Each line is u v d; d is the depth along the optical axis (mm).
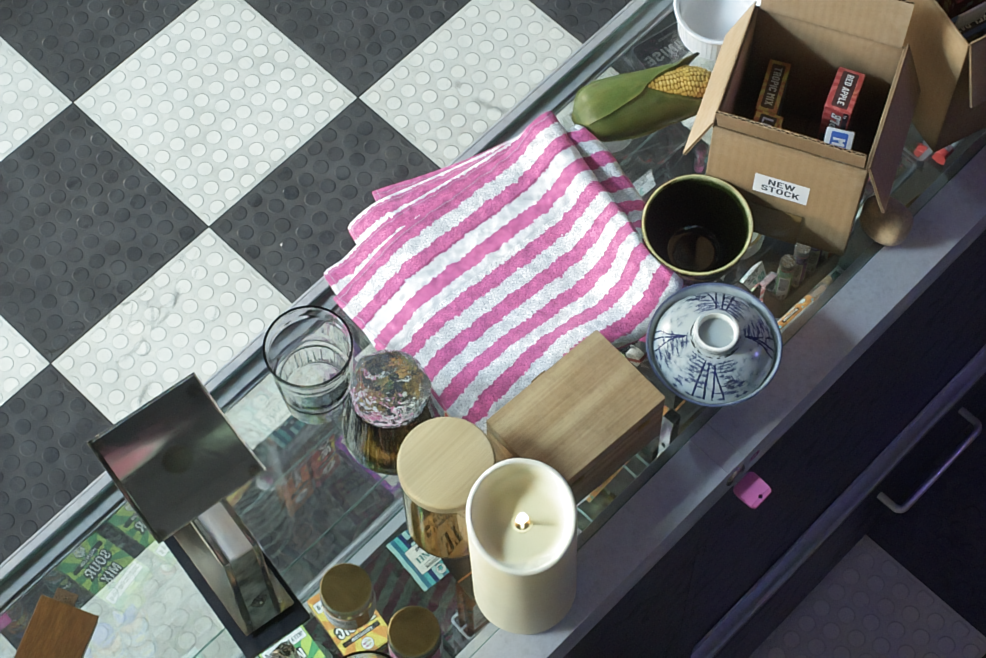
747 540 2323
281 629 1830
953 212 2003
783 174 1894
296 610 1837
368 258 1974
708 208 1966
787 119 2046
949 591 2837
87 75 3205
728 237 1965
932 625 2818
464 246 1960
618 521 1876
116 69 3209
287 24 3239
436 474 1760
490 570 1714
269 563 1856
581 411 1838
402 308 1942
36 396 2979
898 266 1979
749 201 1955
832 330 1952
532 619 1797
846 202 1898
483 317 1929
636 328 1914
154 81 3199
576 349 1863
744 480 1912
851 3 1868
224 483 1713
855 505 2588
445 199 1979
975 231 2019
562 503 1724
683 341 1867
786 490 2302
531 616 1790
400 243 1961
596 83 2013
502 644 1829
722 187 1939
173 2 3259
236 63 3210
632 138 2019
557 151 1978
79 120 3171
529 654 1825
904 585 2842
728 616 2538
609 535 1870
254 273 3057
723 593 2431
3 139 3159
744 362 1860
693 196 1958
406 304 1941
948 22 1881
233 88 3191
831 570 2852
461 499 1750
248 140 3152
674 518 1876
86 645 1810
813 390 1933
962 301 2357
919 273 1976
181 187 3120
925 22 1922
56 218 3101
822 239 1969
